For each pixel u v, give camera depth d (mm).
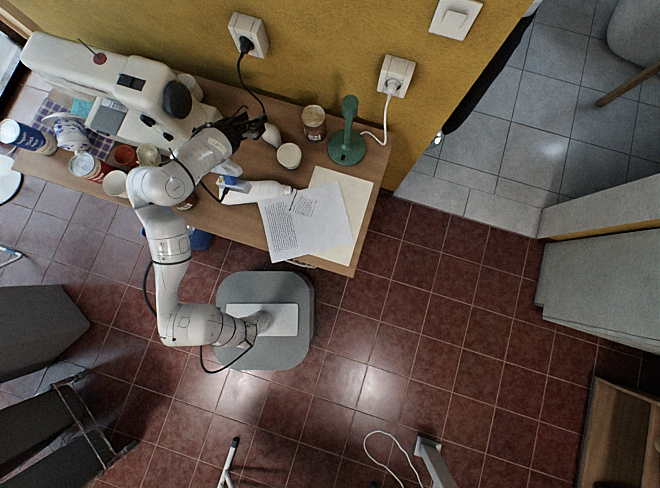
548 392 1502
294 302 1282
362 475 1440
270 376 1513
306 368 1519
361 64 728
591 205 1317
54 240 1625
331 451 1457
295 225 868
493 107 1756
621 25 1651
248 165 898
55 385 1303
